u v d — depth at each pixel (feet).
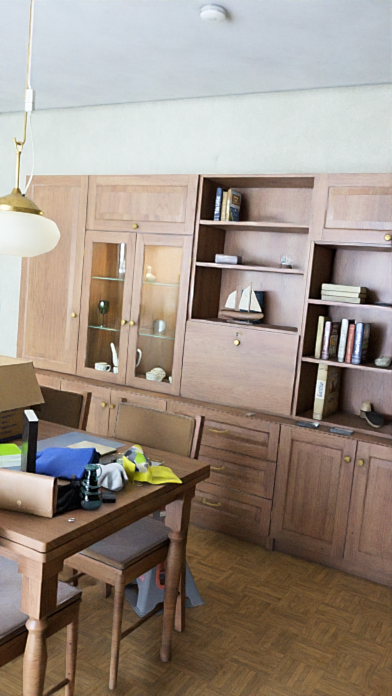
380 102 10.752
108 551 6.695
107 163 13.760
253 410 10.966
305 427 10.050
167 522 7.015
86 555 6.757
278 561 10.105
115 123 13.588
